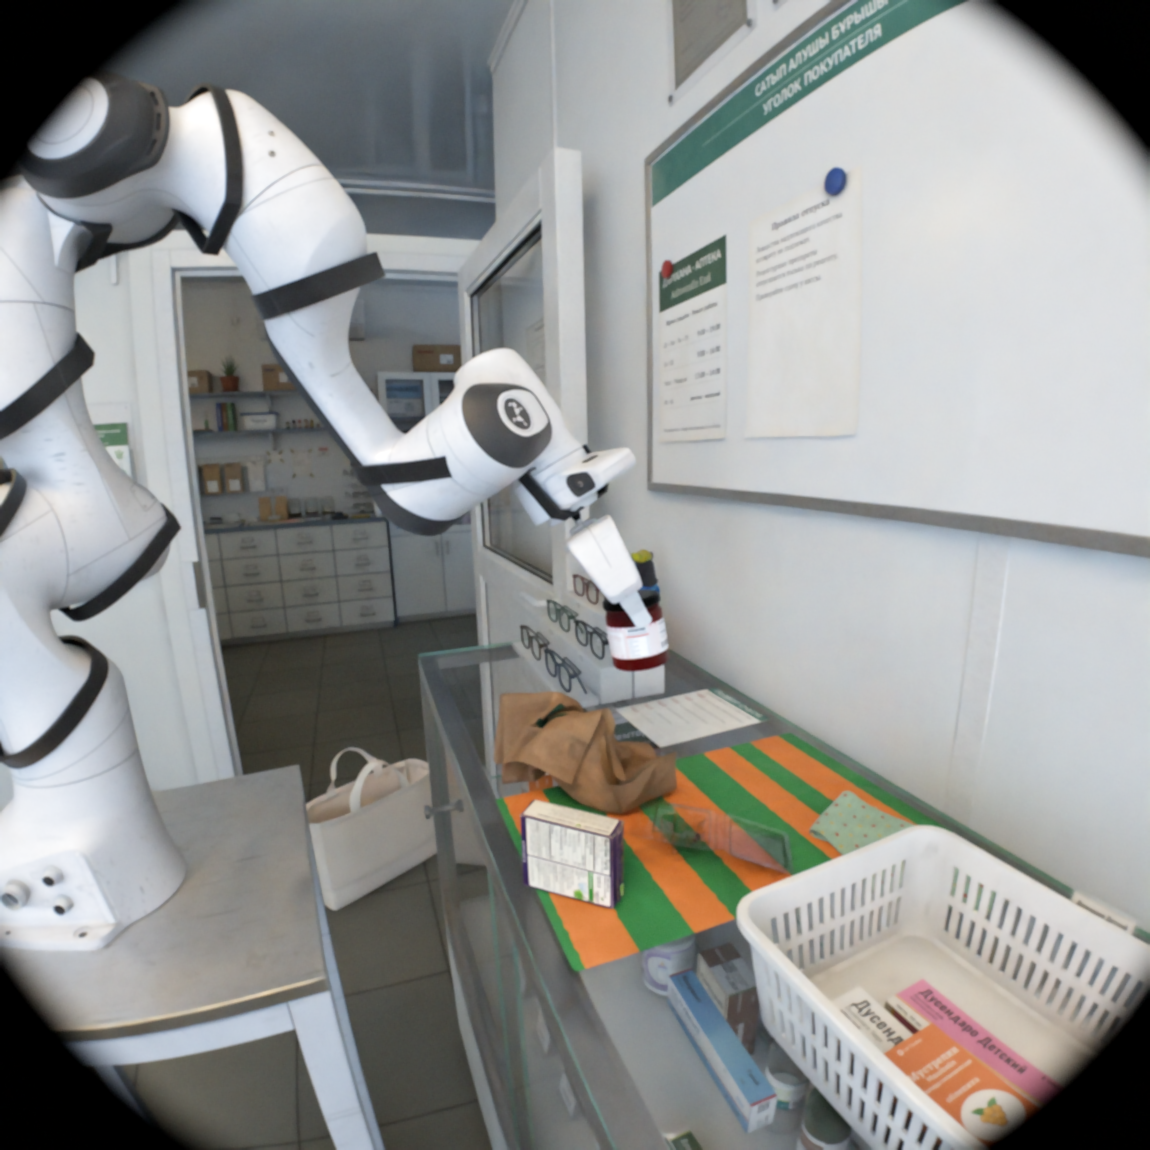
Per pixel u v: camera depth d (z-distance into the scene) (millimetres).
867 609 699
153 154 382
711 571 1005
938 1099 261
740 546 923
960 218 517
